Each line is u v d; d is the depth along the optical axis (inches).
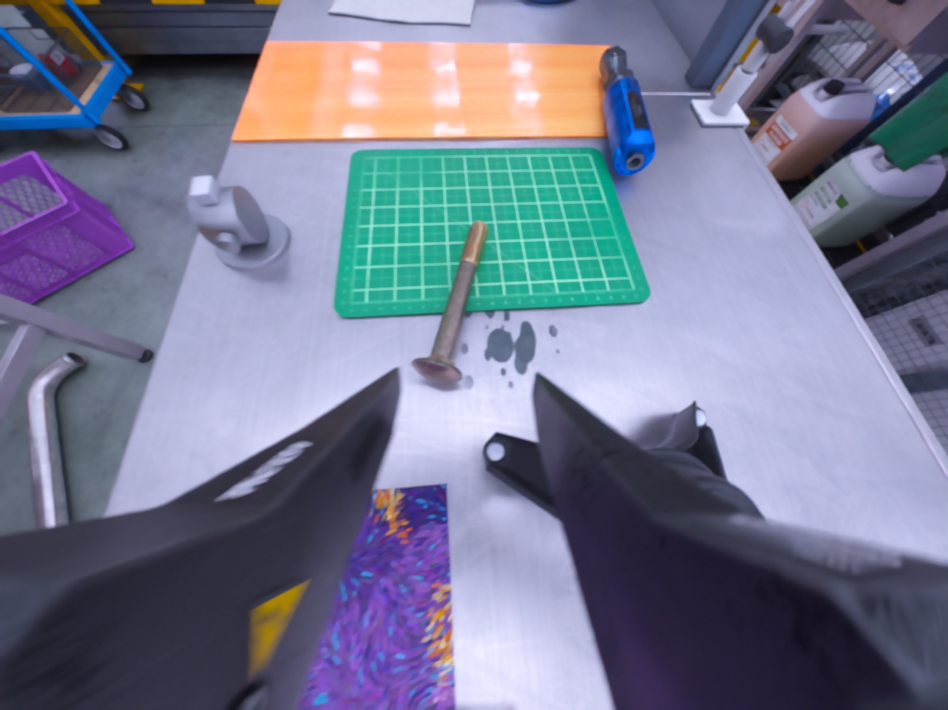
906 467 9.12
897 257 34.96
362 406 2.79
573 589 7.58
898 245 37.30
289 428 8.73
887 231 51.91
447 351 8.72
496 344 10.02
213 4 58.72
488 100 14.95
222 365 9.34
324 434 2.35
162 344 9.50
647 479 2.05
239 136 13.15
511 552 7.82
